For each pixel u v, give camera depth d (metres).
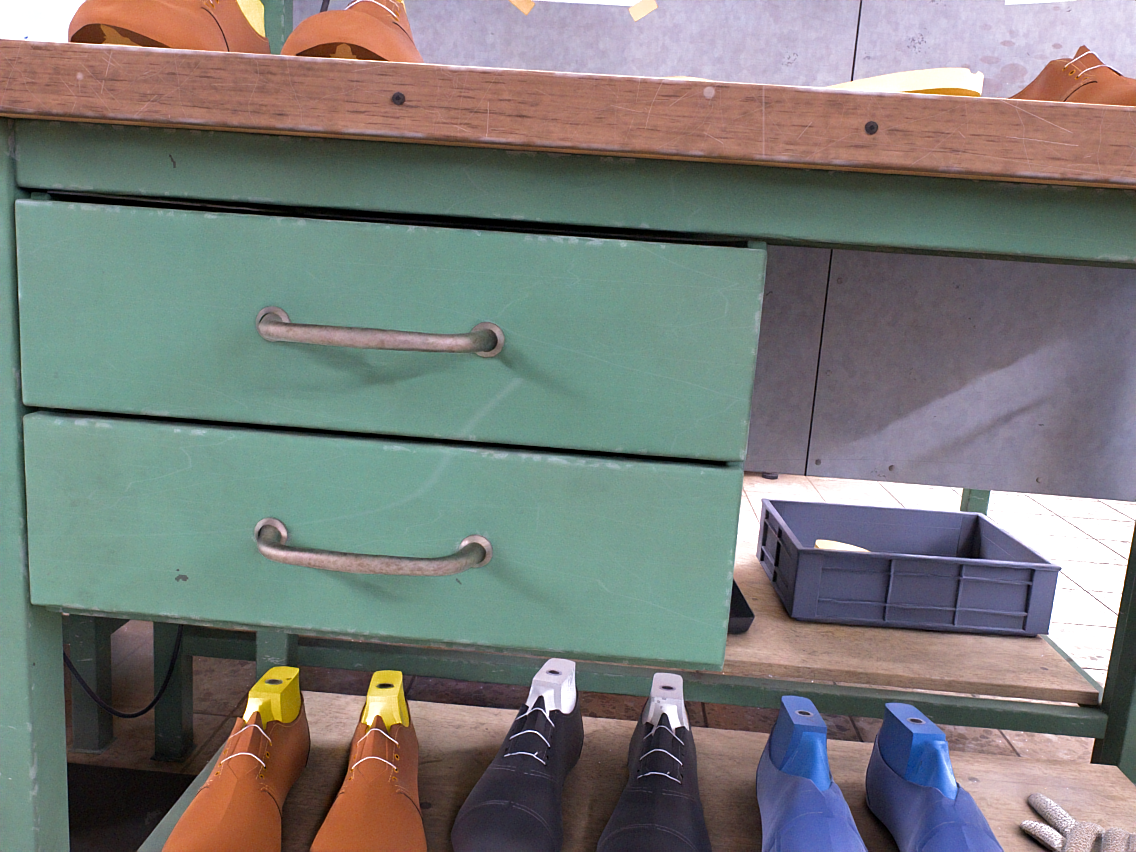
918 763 0.935
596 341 0.575
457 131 0.527
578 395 0.582
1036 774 1.105
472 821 0.867
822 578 1.497
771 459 1.197
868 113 0.512
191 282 0.584
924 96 0.509
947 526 1.767
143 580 0.622
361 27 0.630
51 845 0.687
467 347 0.547
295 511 0.607
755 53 1.110
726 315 0.567
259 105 0.531
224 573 0.617
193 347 0.591
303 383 0.591
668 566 0.598
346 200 0.578
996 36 1.091
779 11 1.100
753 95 0.514
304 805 0.951
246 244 0.577
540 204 0.571
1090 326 1.143
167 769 1.374
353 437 0.606
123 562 0.620
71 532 0.619
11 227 0.590
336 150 0.572
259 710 0.924
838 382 1.174
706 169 0.561
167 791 1.218
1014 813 1.022
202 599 0.622
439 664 1.347
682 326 0.570
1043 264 1.133
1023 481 1.182
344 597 0.615
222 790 0.861
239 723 0.923
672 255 0.563
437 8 1.123
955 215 0.557
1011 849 0.959
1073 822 0.983
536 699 0.987
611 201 0.568
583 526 0.597
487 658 1.355
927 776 0.926
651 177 0.564
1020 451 1.176
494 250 0.569
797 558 1.486
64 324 0.593
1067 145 0.509
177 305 0.587
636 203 0.567
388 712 0.939
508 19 1.120
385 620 0.616
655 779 0.912
